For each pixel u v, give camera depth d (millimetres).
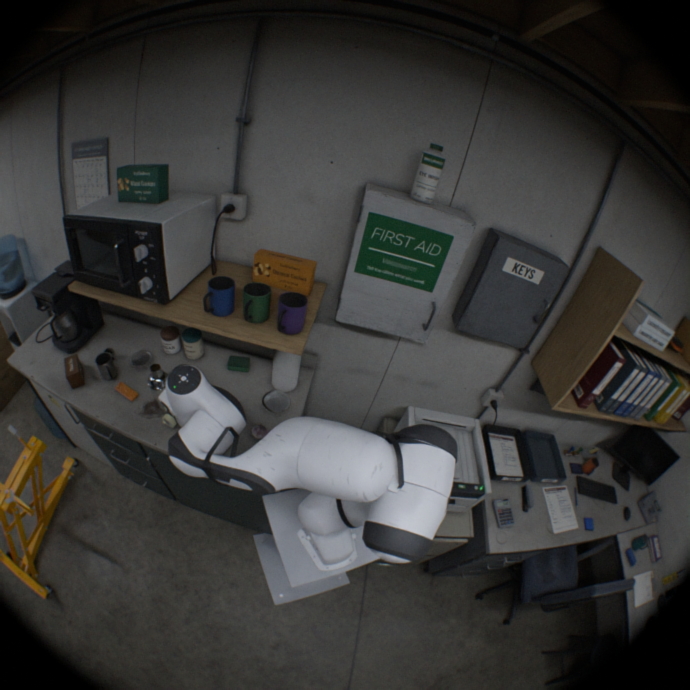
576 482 1234
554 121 619
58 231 1124
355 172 867
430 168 733
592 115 542
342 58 643
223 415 529
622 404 919
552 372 1013
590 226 788
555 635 904
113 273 847
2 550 664
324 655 946
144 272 757
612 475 1262
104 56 588
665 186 569
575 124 598
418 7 458
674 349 792
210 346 1355
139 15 461
